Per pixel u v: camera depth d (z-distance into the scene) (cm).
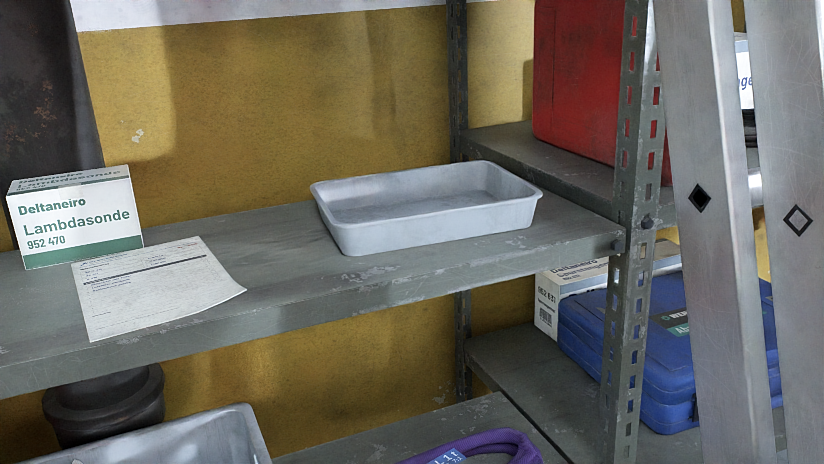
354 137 120.1
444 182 94.7
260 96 111.6
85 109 89.1
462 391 140.8
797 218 48.8
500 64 126.6
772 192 50.3
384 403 141.2
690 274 56.1
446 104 124.9
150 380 105.2
